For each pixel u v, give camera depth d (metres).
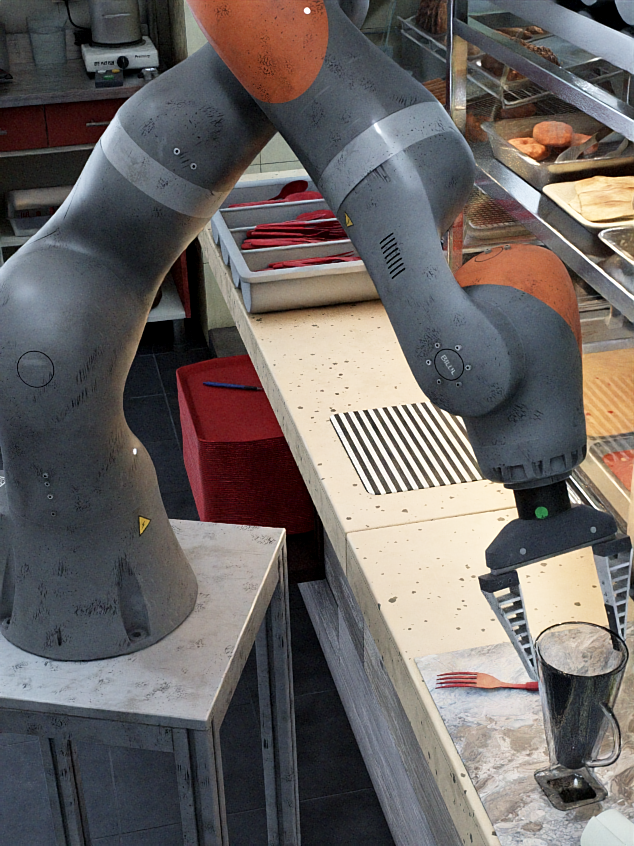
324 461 1.836
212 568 1.621
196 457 2.662
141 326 1.409
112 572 1.450
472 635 1.472
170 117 1.235
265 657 1.756
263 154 3.978
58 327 1.299
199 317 4.406
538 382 1.099
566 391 1.118
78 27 4.014
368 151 1.129
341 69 1.129
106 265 1.371
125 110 1.263
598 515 1.175
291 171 3.066
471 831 1.253
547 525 1.159
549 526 1.160
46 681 1.435
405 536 1.658
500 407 1.097
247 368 2.938
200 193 1.269
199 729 1.379
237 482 2.652
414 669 1.422
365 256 1.150
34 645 1.472
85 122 3.799
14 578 1.501
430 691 1.385
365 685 2.403
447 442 1.870
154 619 1.485
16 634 1.486
